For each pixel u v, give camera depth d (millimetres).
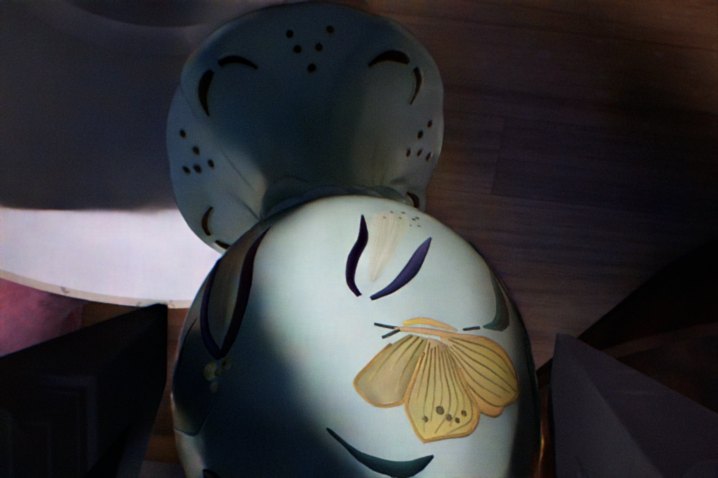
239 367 204
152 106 475
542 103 495
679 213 537
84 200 476
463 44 475
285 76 251
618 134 504
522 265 574
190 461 212
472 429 199
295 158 247
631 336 467
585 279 578
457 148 519
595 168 520
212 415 206
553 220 548
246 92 251
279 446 198
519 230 555
